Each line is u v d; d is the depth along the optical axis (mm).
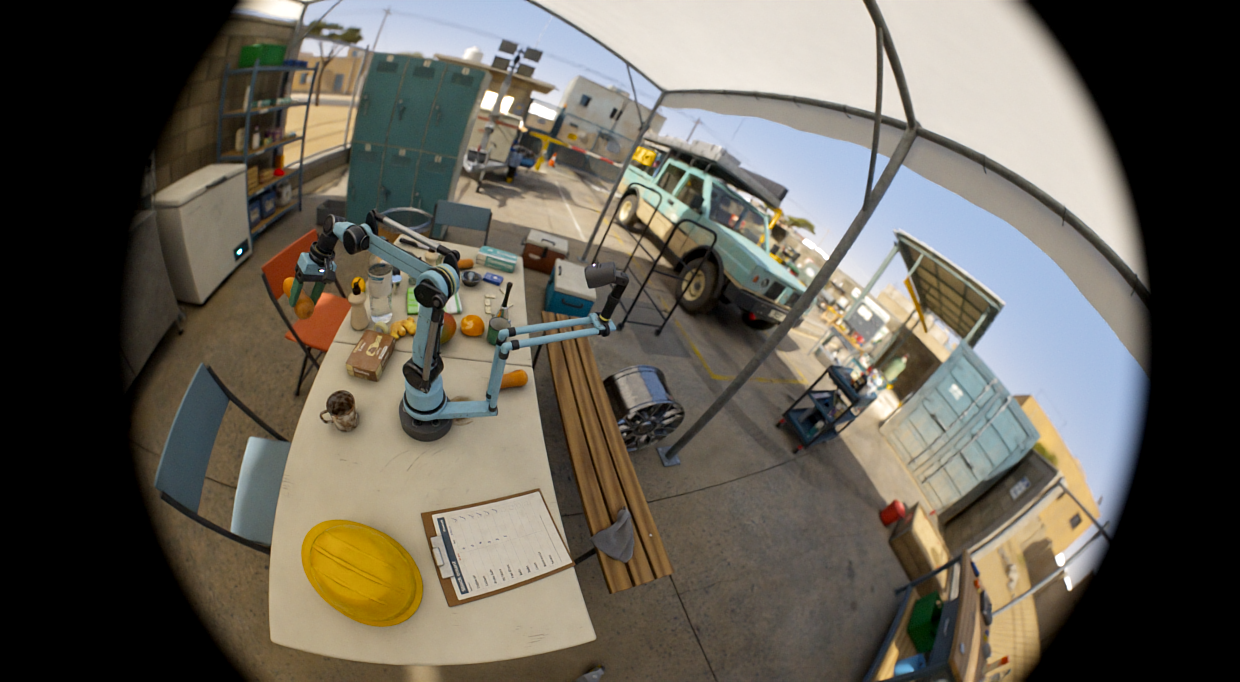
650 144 5832
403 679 403
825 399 2841
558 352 1643
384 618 268
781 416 3139
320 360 1176
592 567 1193
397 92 1482
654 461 1913
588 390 1526
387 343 753
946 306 5485
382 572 303
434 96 1667
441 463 638
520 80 6175
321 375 578
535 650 392
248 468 370
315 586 236
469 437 739
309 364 1109
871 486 2832
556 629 451
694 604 1191
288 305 1213
